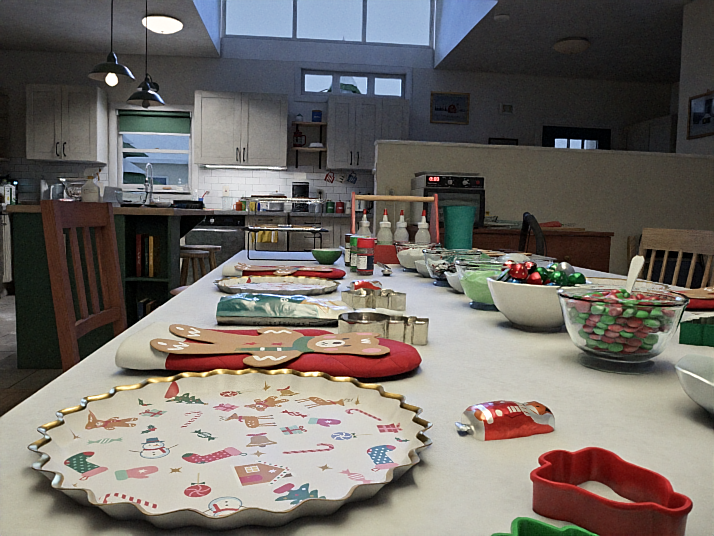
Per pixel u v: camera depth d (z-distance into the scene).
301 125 6.362
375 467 0.310
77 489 0.250
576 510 0.255
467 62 6.236
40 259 3.097
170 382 0.423
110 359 0.520
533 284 0.684
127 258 3.195
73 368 0.486
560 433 0.367
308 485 0.287
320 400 0.421
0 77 6.058
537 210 3.566
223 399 0.417
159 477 0.291
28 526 0.241
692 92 4.270
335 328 0.691
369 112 6.185
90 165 6.238
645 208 3.643
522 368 0.526
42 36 5.568
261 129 6.080
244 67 6.324
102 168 6.254
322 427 0.367
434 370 0.513
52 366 3.154
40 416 0.371
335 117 6.151
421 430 0.334
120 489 0.277
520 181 3.538
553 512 0.260
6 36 5.570
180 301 0.866
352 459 0.320
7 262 5.615
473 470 0.310
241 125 6.046
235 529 0.246
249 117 6.055
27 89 5.783
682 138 4.385
